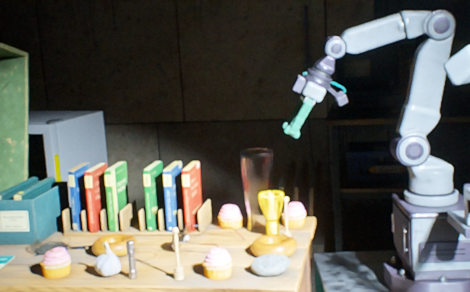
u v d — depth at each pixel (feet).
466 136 14.409
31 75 15.978
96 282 4.930
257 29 14.831
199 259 5.260
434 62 5.560
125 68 15.532
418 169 5.674
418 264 5.595
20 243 5.877
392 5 14.872
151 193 5.878
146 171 5.836
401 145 5.625
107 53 15.546
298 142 15.108
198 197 6.042
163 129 15.628
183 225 5.925
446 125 11.393
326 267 6.441
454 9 14.818
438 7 14.867
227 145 15.418
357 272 6.285
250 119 15.215
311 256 12.103
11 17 15.811
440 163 5.680
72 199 6.025
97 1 15.372
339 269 6.377
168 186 5.807
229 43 14.997
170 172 5.792
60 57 15.768
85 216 6.037
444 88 12.860
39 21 15.703
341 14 14.457
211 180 15.637
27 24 15.772
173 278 4.910
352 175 12.111
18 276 5.155
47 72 15.891
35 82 15.992
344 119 11.578
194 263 5.182
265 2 14.699
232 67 15.080
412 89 5.607
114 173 5.970
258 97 15.093
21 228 5.848
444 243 5.554
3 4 15.789
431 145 14.568
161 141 15.689
